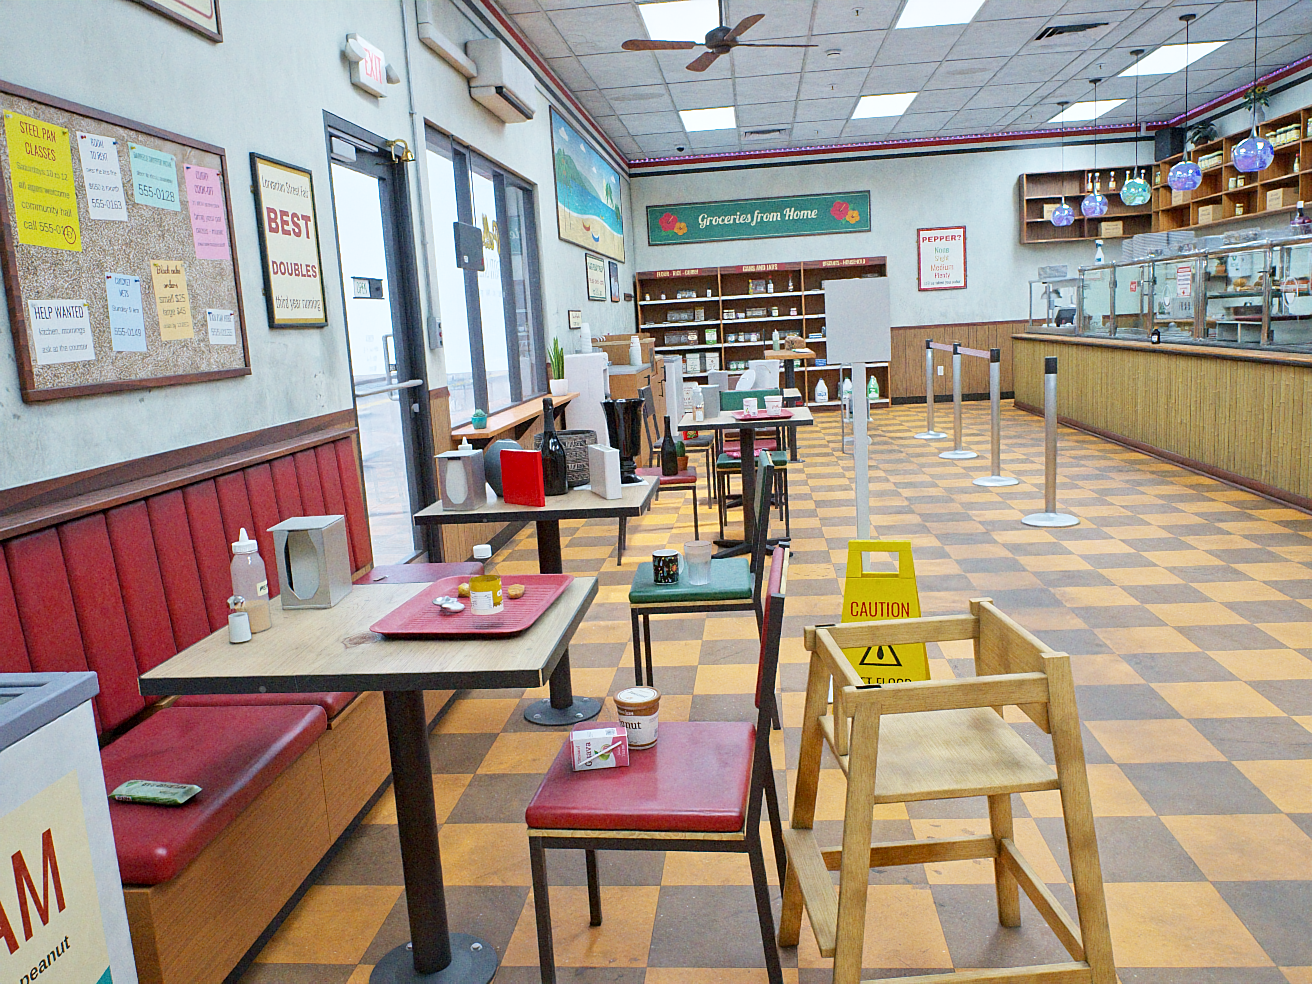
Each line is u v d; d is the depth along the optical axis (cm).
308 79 371.4
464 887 241.1
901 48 837.1
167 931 178.1
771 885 234.1
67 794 133.5
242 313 312.5
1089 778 276.1
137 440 260.5
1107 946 164.7
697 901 229.5
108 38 254.4
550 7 674.4
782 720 329.2
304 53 368.8
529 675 164.2
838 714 177.7
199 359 288.5
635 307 1349.2
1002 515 621.1
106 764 209.2
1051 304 1144.1
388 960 212.7
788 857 196.4
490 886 240.9
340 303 392.5
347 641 185.4
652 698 198.9
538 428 732.3
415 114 483.1
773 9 709.4
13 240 216.8
